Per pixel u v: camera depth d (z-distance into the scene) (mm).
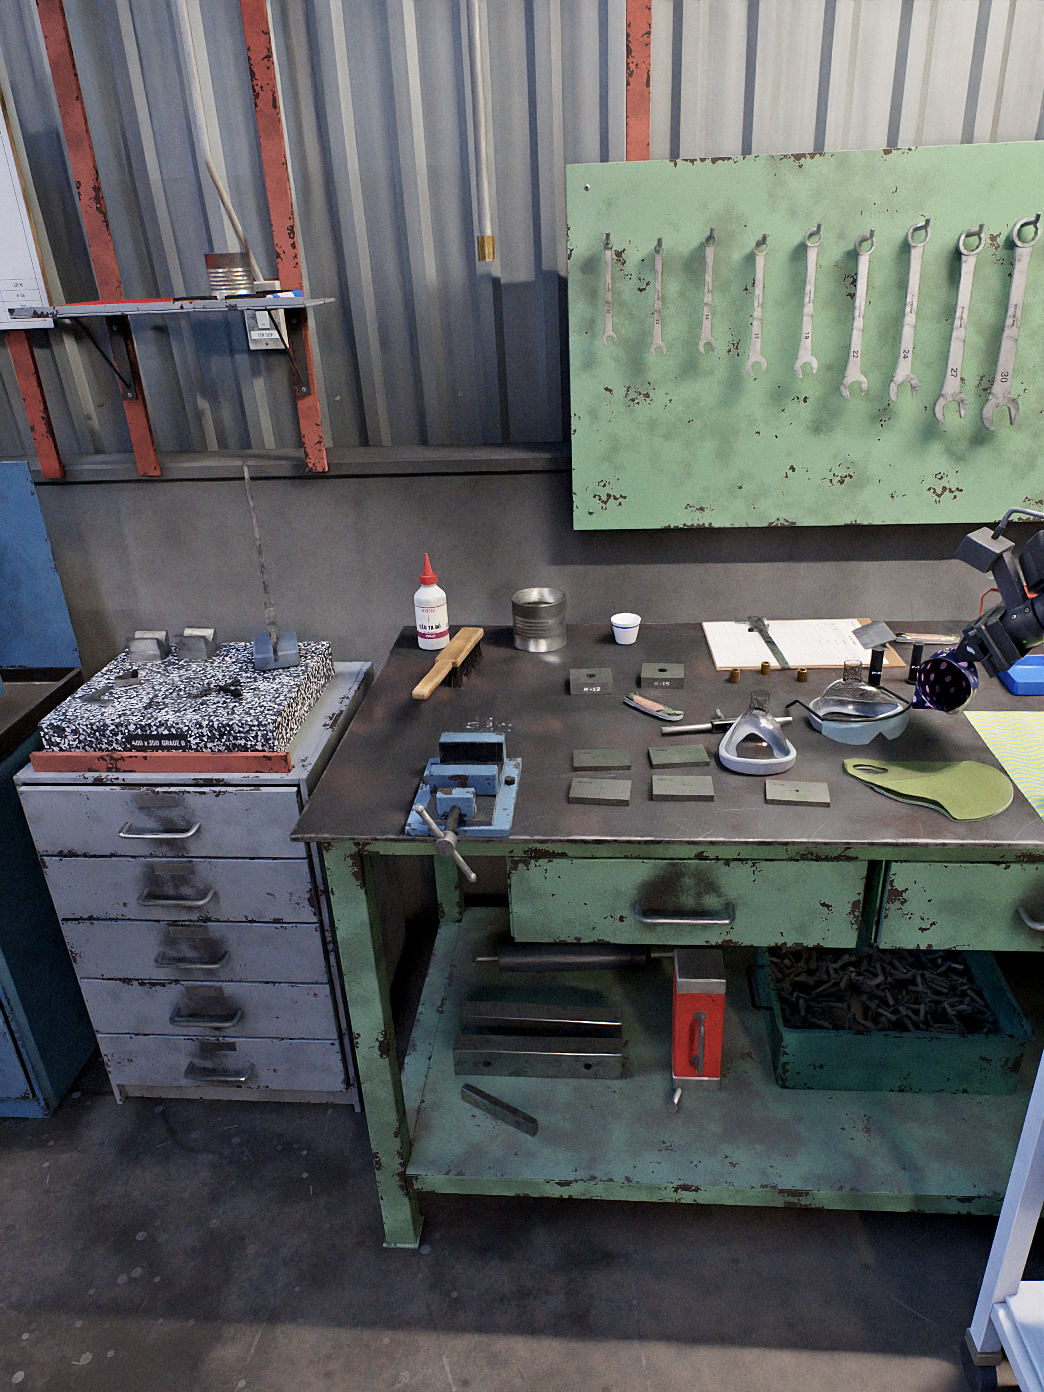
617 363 1711
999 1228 1264
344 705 1783
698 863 1233
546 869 1255
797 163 1555
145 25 1667
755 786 1290
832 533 1853
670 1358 1439
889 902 1237
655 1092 1665
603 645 1762
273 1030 1771
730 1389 1397
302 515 1918
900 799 1243
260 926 1663
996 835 1164
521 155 1712
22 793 1577
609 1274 1559
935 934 1254
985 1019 1704
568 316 1842
